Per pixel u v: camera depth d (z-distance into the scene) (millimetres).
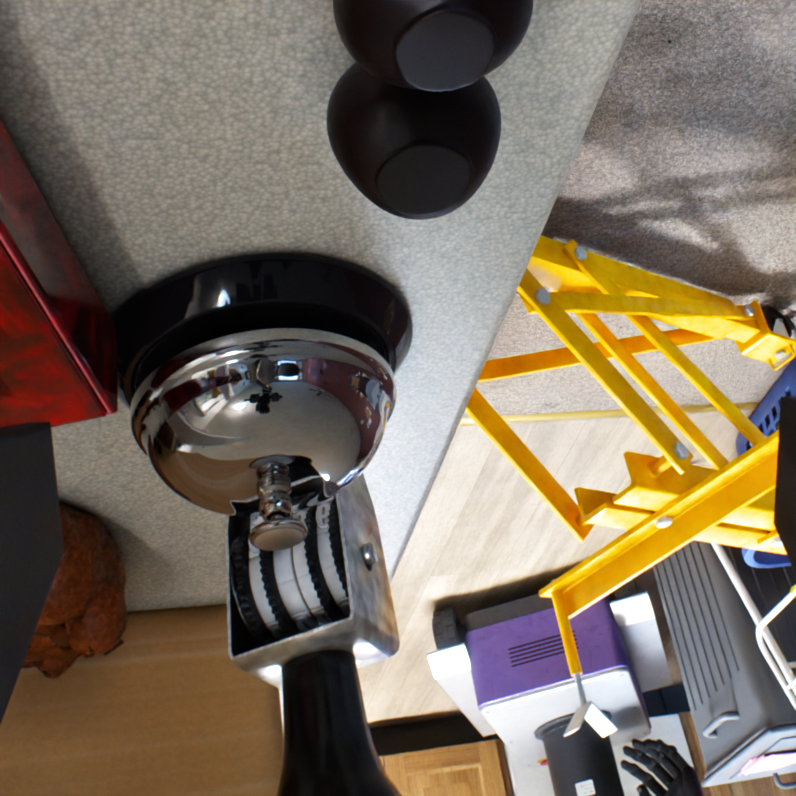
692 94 1686
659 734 3733
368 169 230
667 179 1826
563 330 1544
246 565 336
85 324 272
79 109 247
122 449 352
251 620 328
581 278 1826
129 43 236
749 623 2483
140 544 401
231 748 418
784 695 2389
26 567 75
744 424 1799
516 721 2901
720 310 1970
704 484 1542
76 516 367
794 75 1699
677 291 1963
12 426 78
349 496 347
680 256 1995
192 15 234
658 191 1845
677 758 3126
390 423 373
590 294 1670
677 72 1644
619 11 256
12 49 231
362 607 322
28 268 238
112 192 267
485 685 2805
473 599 2991
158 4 230
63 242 267
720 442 2582
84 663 423
